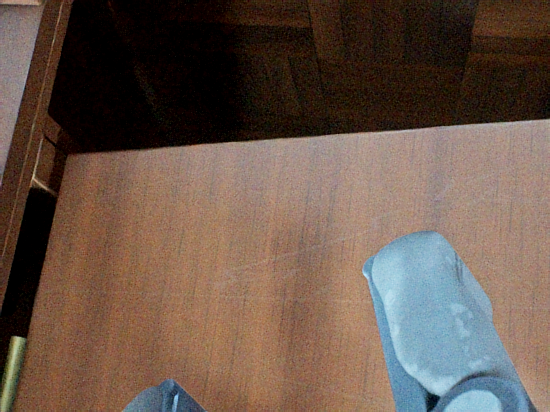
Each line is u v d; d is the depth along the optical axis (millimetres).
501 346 93
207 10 574
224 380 366
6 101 453
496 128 341
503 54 580
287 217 378
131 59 671
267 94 705
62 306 429
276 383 352
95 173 449
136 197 428
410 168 354
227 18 581
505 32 550
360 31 575
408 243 108
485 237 328
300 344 353
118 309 409
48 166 494
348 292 350
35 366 425
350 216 361
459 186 340
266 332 363
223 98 727
